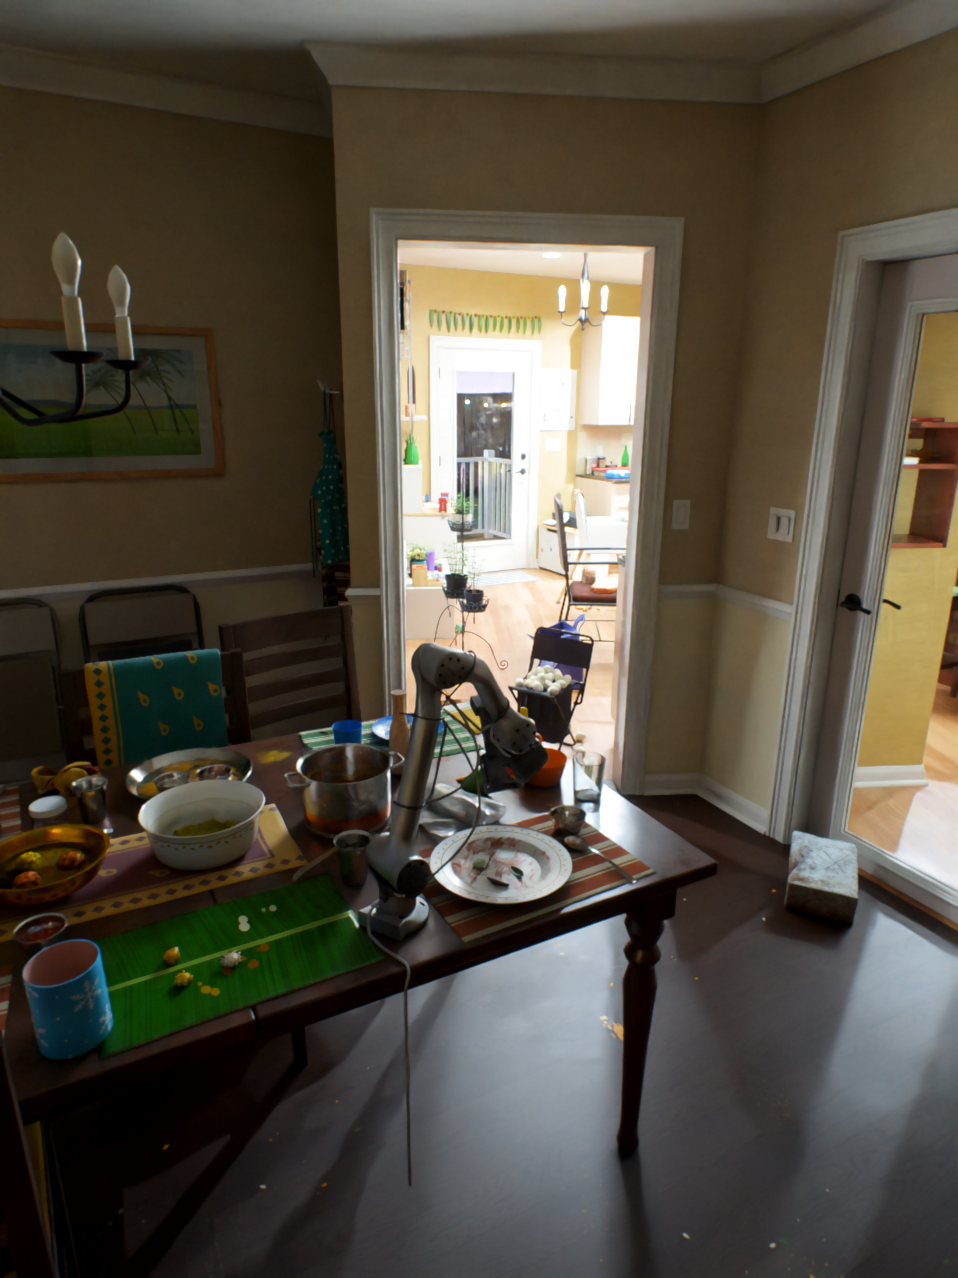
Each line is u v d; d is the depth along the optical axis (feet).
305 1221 5.430
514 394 24.551
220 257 10.115
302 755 5.988
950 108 7.277
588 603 16.289
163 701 6.906
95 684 6.613
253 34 8.144
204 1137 6.038
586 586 17.039
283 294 10.577
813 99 8.477
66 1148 5.940
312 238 10.570
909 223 7.676
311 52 8.362
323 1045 6.905
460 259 21.228
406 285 11.818
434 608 18.378
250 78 9.272
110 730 6.745
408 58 8.461
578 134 8.969
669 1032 7.083
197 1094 6.409
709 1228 5.409
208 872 5.001
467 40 8.235
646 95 8.895
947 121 7.314
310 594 11.800
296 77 9.231
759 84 8.878
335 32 8.082
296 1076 6.588
